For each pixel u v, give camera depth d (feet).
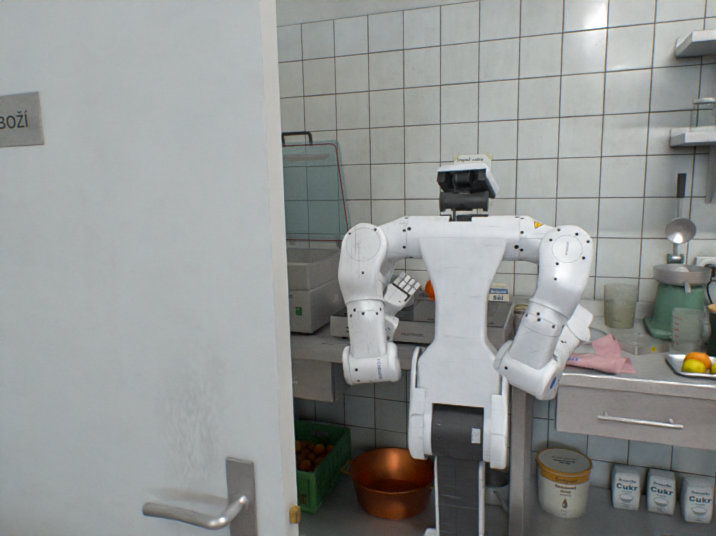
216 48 2.126
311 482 6.710
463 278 4.054
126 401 2.581
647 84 6.406
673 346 5.680
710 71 6.177
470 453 4.078
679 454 6.930
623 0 6.354
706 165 6.334
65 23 2.353
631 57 6.418
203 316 2.351
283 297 2.296
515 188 7.100
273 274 2.208
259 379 2.304
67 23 2.350
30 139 2.513
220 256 2.272
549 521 6.565
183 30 2.163
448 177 4.262
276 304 2.241
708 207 6.394
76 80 2.382
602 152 6.682
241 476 2.398
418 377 4.190
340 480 7.564
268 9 2.099
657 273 5.866
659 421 4.881
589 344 5.812
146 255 2.403
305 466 7.136
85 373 2.643
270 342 2.256
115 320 2.524
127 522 2.707
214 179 2.223
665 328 5.842
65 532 2.876
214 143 2.197
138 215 2.383
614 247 6.806
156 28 2.204
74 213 2.506
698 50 5.903
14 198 2.620
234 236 2.234
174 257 2.353
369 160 7.707
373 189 7.754
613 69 6.501
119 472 2.671
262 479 2.381
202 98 2.183
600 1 6.435
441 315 4.112
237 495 2.407
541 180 6.972
